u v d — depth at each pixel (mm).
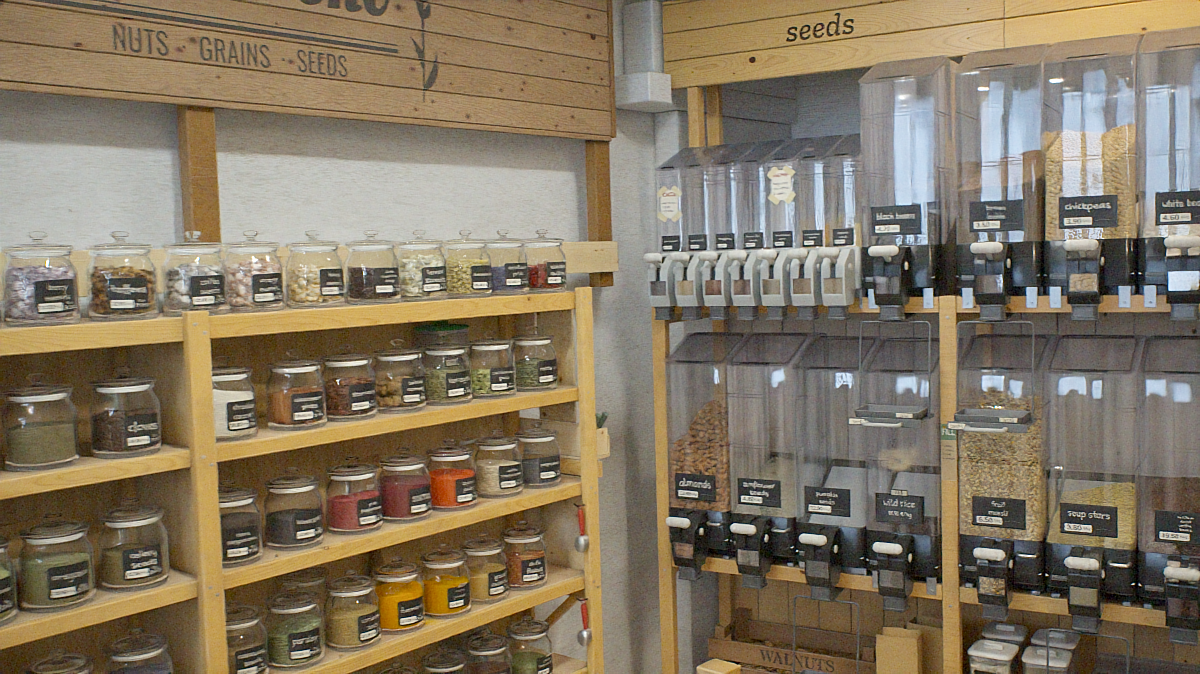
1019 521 2884
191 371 2196
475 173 3218
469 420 3179
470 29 3032
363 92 2774
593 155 3448
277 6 2590
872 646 3391
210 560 2233
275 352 2705
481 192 3237
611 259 3477
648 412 3835
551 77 3272
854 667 3404
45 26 2201
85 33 2260
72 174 2365
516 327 3265
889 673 3155
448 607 2768
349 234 2896
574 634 3575
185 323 2195
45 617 2030
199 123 2463
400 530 2621
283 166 2746
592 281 3488
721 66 3537
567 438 3172
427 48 2922
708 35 3551
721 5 3522
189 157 2448
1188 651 3156
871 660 3386
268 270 2385
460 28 3006
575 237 3541
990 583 2848
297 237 2780
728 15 3513
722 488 3315
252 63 2542
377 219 2962
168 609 2362
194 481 2215
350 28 2741
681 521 3229
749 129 4080
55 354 2317
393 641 2624
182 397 2261
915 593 3067
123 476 2122
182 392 2260
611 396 3687
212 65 2472
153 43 2367
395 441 2983
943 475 3001
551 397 2995
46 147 2324
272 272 2392
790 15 3415
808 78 4246
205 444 2220
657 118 3811
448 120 2982
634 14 3653
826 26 3359
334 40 2706
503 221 3305
